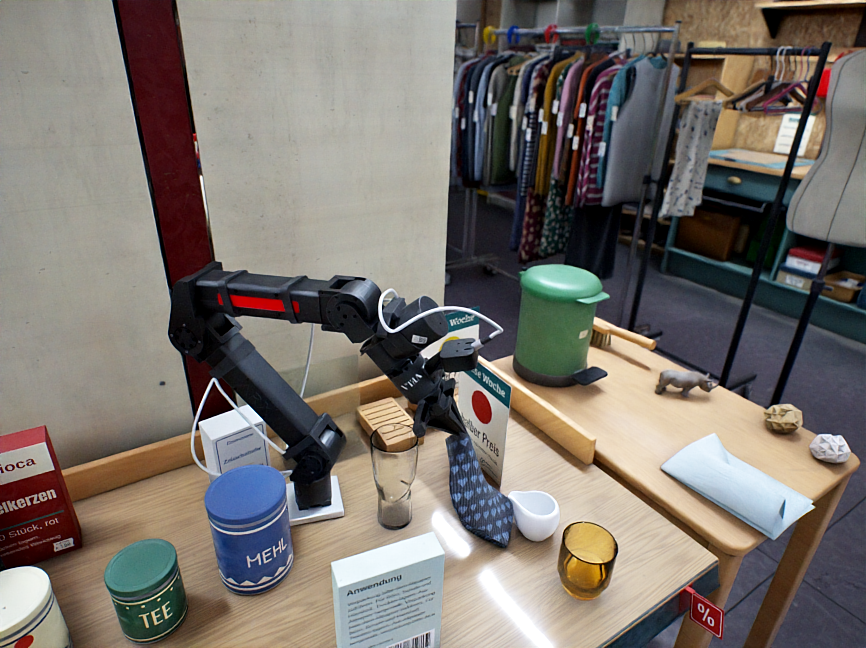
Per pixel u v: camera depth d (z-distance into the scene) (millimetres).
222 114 866
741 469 1023
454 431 818
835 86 1800
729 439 1114
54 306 842
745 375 2595
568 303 1180
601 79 2434
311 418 865
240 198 931
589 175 2628
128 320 909
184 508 916
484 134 3171
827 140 1872
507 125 3057
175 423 1024
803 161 3600
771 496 876
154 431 1008
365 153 1022
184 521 891
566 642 726
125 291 889
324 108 949
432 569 637
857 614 1623
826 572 1755
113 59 765
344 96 960
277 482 771
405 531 886
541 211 3083
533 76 2747
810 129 3701
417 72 1016
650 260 4475
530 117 2827
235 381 827
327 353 1148
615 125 2418
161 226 880
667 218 4410
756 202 4089
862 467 2225
